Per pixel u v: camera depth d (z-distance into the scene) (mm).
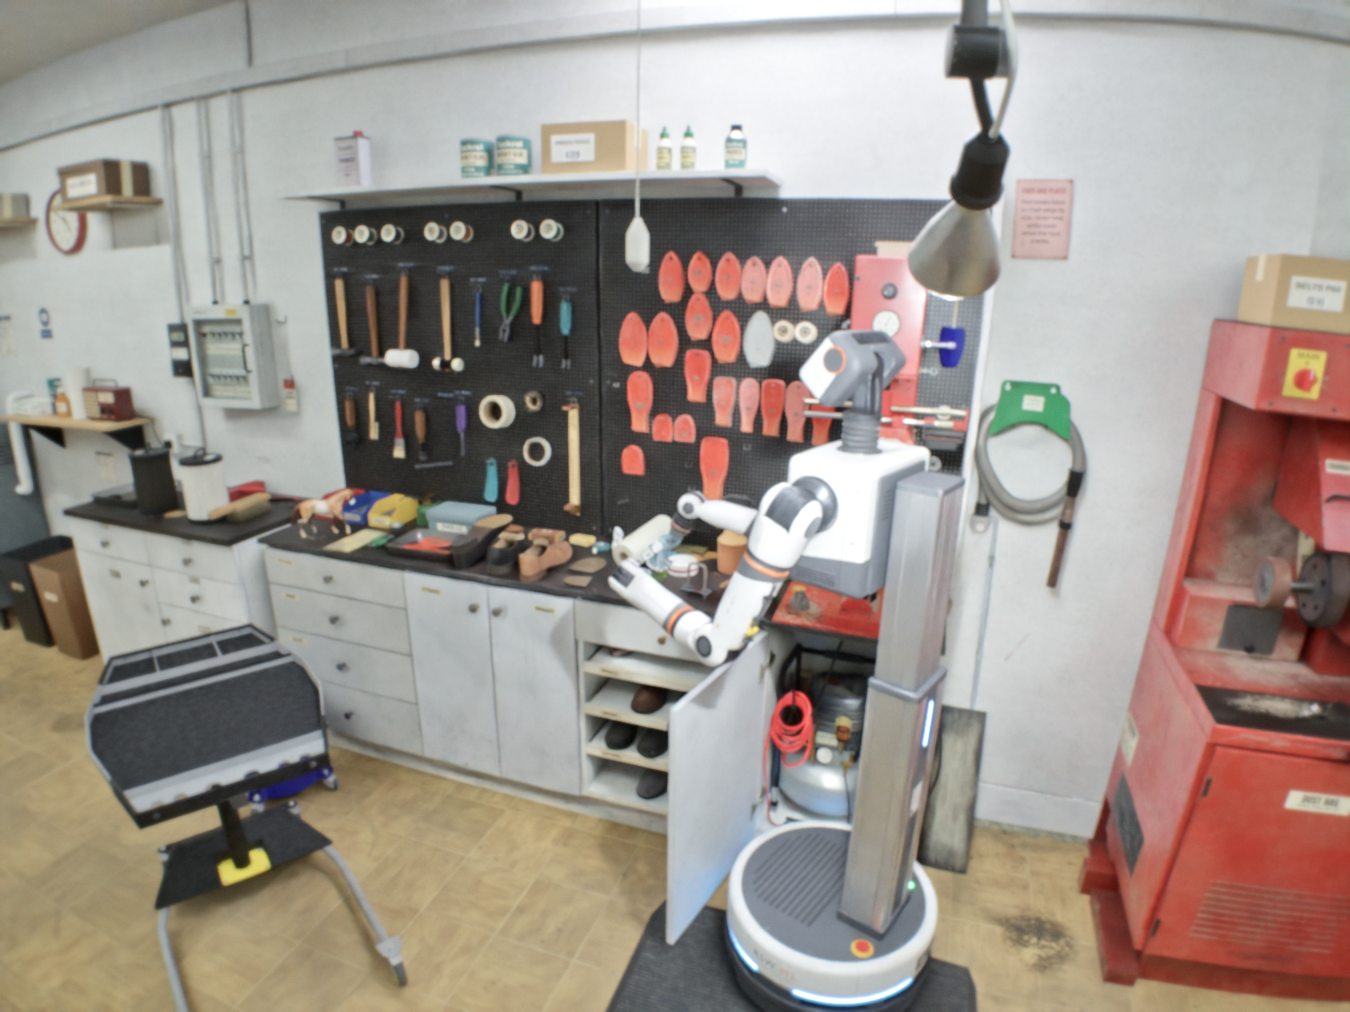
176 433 3154
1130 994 1798
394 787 2583
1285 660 1820
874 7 1848
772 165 2093
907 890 1788
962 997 1814
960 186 646
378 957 1896
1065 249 1920
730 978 1880
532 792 2535
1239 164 1725
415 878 2180
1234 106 1688
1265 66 1633
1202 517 1914
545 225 2276
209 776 1477
